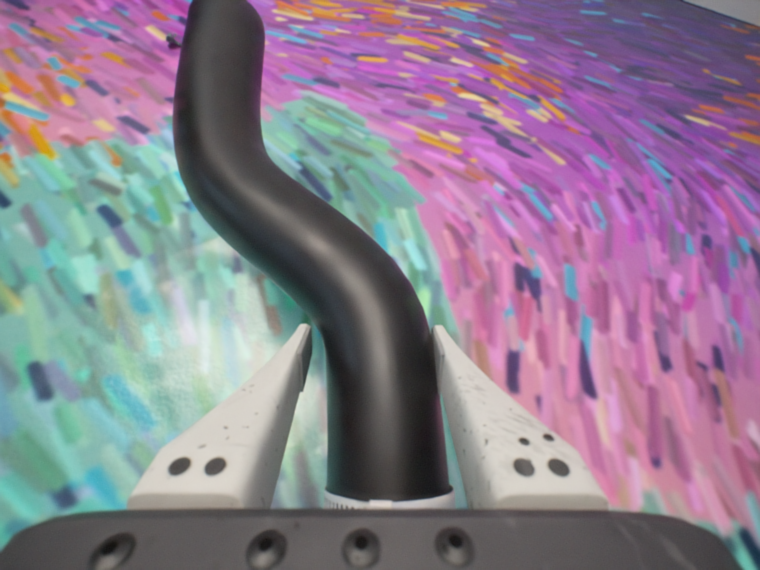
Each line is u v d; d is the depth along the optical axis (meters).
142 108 0.325
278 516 0.063
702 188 0.346
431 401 0.128
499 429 0.090
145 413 0.212
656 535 0.061
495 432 0.089
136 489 0.074
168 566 0.055
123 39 0.366
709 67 0.448
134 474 0.198
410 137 0.340
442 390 0.130
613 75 0.420
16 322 0.229
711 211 0.333
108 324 0.234
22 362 0.218
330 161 0.317
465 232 0.295
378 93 0.365
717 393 0.252
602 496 0.074
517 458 0.081
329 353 0.137
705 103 0.412
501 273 0.280
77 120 0.311
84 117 0.313
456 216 0.302
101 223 0.267
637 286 0.287
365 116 0.348
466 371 0.115
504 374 0.243
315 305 0.142
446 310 0.261
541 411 0.234
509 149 0.346
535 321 0.264
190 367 0.226
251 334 0.240
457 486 0.210
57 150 0.294
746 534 0.213
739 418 0.245
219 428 0.089
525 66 0.412
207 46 0.186
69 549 0.058
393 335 0.129
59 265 0.249
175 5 0.402
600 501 0.075
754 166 0.369
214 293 0.250
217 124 0.169
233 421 0.091
